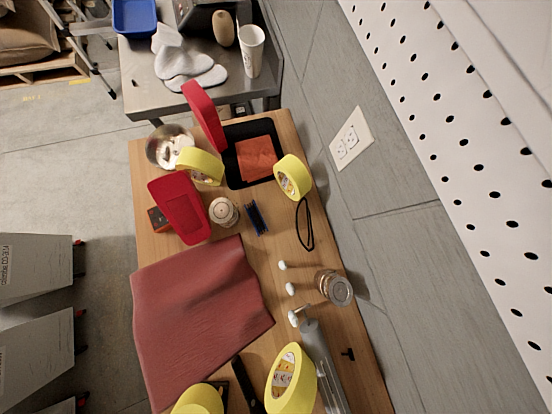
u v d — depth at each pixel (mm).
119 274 1166
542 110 55
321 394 349
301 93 454
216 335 385
